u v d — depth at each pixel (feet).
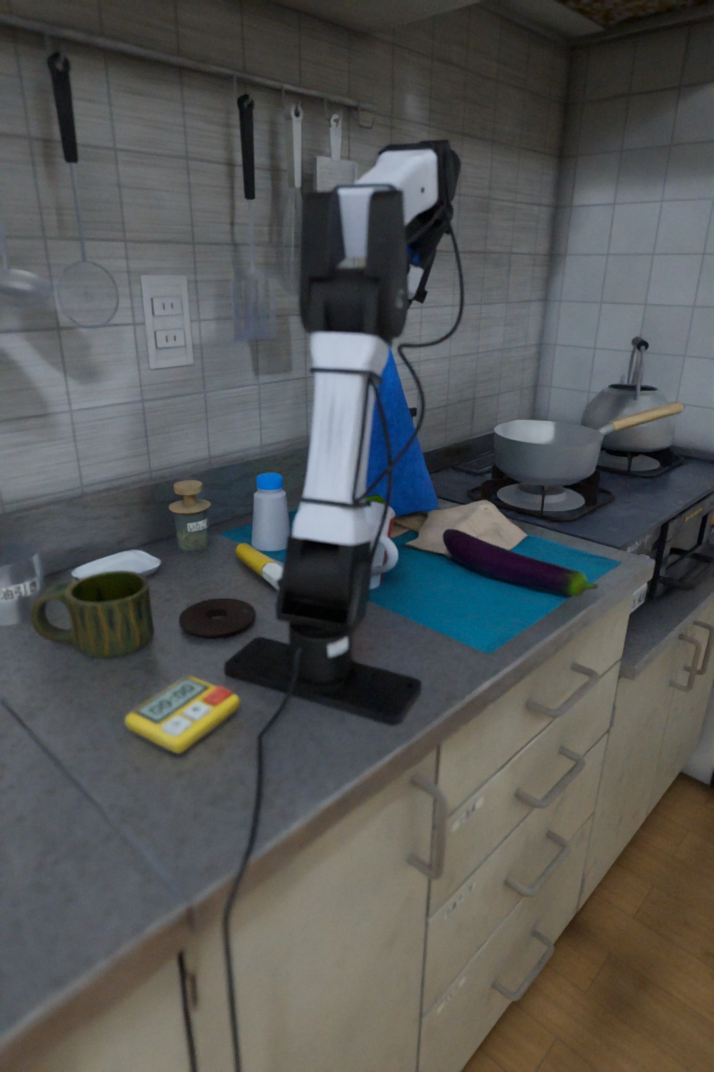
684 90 4.546
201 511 3.188
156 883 1.523
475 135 4.424
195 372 3.365
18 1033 1.228
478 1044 3.446
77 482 3.069
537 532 3.557
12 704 2.138
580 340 5.498
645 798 4.741
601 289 5.274
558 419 5.816
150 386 3.207
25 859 1.581
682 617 3.971
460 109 4.256
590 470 3.865
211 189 3.169
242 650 2.383
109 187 2.832
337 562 2.080
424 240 2.570
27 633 2.549
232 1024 1.618
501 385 5.450
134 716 1.990
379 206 1.912
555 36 4.743
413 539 3.447
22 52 2.483
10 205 2.584
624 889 4.776
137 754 1.923
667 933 4.462
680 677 4.551
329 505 2.070
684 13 4.341
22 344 2.746
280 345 3.708
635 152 4.853
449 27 4.003
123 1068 1.555
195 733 1.942
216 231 3.245
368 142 3.784
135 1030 1.551
